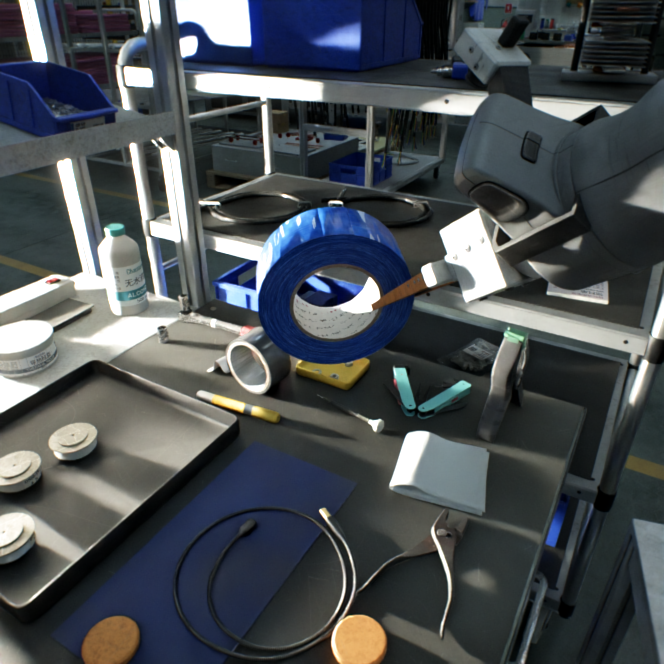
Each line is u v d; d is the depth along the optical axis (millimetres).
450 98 865
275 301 487
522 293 1002
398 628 551
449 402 849
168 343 1010
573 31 10909
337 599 578
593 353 1454
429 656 527
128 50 1163
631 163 274
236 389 891
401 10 1163
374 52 1097
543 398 873
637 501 1681
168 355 976
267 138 1648
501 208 318
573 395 1295
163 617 557
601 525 1074
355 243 461
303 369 913
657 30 908
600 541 1555
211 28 1168
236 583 590
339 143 4444
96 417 825
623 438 968
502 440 789
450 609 558
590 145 296
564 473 738
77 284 1220
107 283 1069
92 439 748
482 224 365
